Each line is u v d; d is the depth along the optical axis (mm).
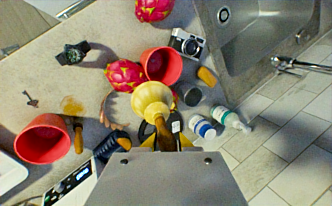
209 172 128
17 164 449
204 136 655
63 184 521
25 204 508
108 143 555
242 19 937
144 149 170
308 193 474
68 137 427
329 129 563
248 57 788
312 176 497
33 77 431
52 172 545
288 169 535
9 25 1036
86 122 531
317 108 630
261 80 800
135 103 326
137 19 482
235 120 649
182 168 133
